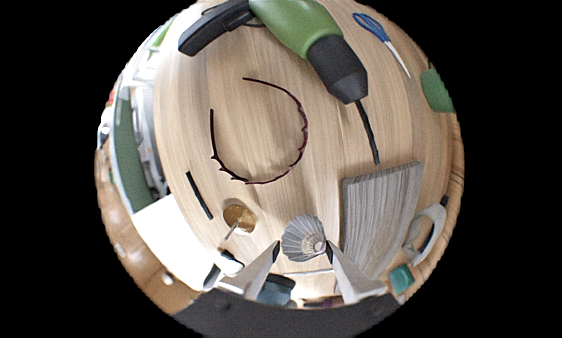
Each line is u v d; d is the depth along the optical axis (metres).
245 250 0.204
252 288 0.051
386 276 0.182
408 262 0.154
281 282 0.200
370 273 0.154
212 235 0.212
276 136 0.131
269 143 0.135
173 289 1.218
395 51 0.058
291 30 0.055
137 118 0.889
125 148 0.580
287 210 0.156
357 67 0.054
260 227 0.174
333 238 0.158
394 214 0.111
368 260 0.142
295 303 0.203
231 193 0.165
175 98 0.139
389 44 0.057
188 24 0.081
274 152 0.137
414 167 0.090
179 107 0.143
